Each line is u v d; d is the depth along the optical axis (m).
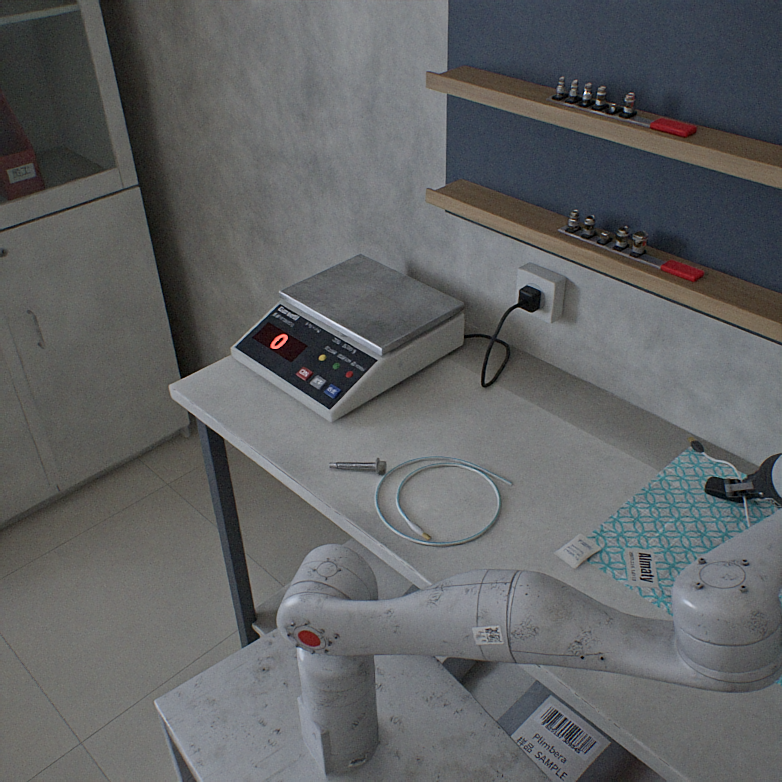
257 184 2.104
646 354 1.456
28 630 2.207
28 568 2.375
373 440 1.459
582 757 1.676
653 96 1.228
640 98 1.243
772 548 0.794
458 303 1.612
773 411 1.326
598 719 1.048
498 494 1.338
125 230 2.314
